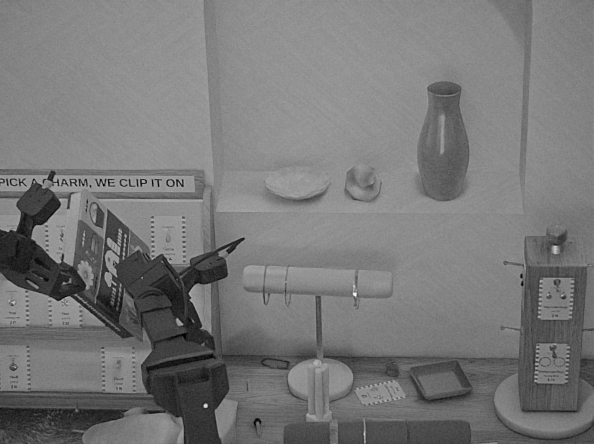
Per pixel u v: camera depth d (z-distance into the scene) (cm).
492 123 272.8
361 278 261.2
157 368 217.0
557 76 252.5
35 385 272.7
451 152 263.4
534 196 263.2
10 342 271.8
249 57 269.9
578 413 261.0
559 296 249.7
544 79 252.9
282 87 272.2
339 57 268.8
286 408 268.4
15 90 260.3
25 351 271.7
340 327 278.4
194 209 265.3
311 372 256.4
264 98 273.5
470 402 268.2
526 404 260.5
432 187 267.7
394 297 274.7
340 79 270.7
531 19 250.1
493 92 269.9
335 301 275.9
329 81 271.1
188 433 209.1
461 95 270.6
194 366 211.4
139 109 260.4
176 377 208.4
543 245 252.4
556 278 248.2
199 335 241.7
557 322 252.4
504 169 276.9
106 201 266.2
